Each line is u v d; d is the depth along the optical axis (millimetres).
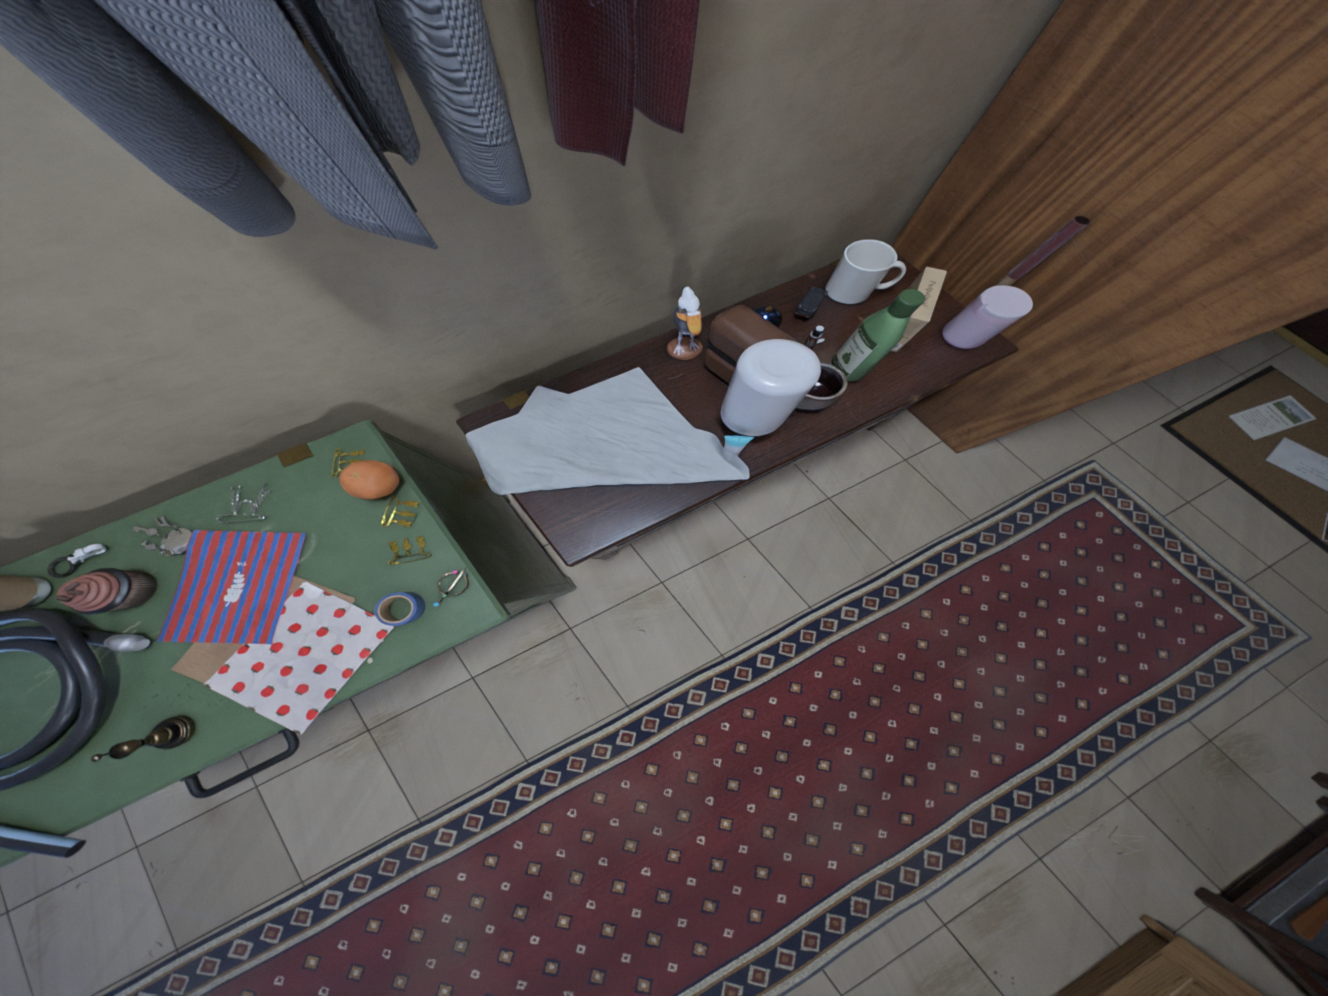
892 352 758
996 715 983
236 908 880
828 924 864
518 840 910
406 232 283
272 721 493
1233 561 1097
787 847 907
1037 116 614
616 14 286
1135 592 1067
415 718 985
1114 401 1236
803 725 976
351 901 875
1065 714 984
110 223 326
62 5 195
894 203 811
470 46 233
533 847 906
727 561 1095
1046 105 600
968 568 1083
